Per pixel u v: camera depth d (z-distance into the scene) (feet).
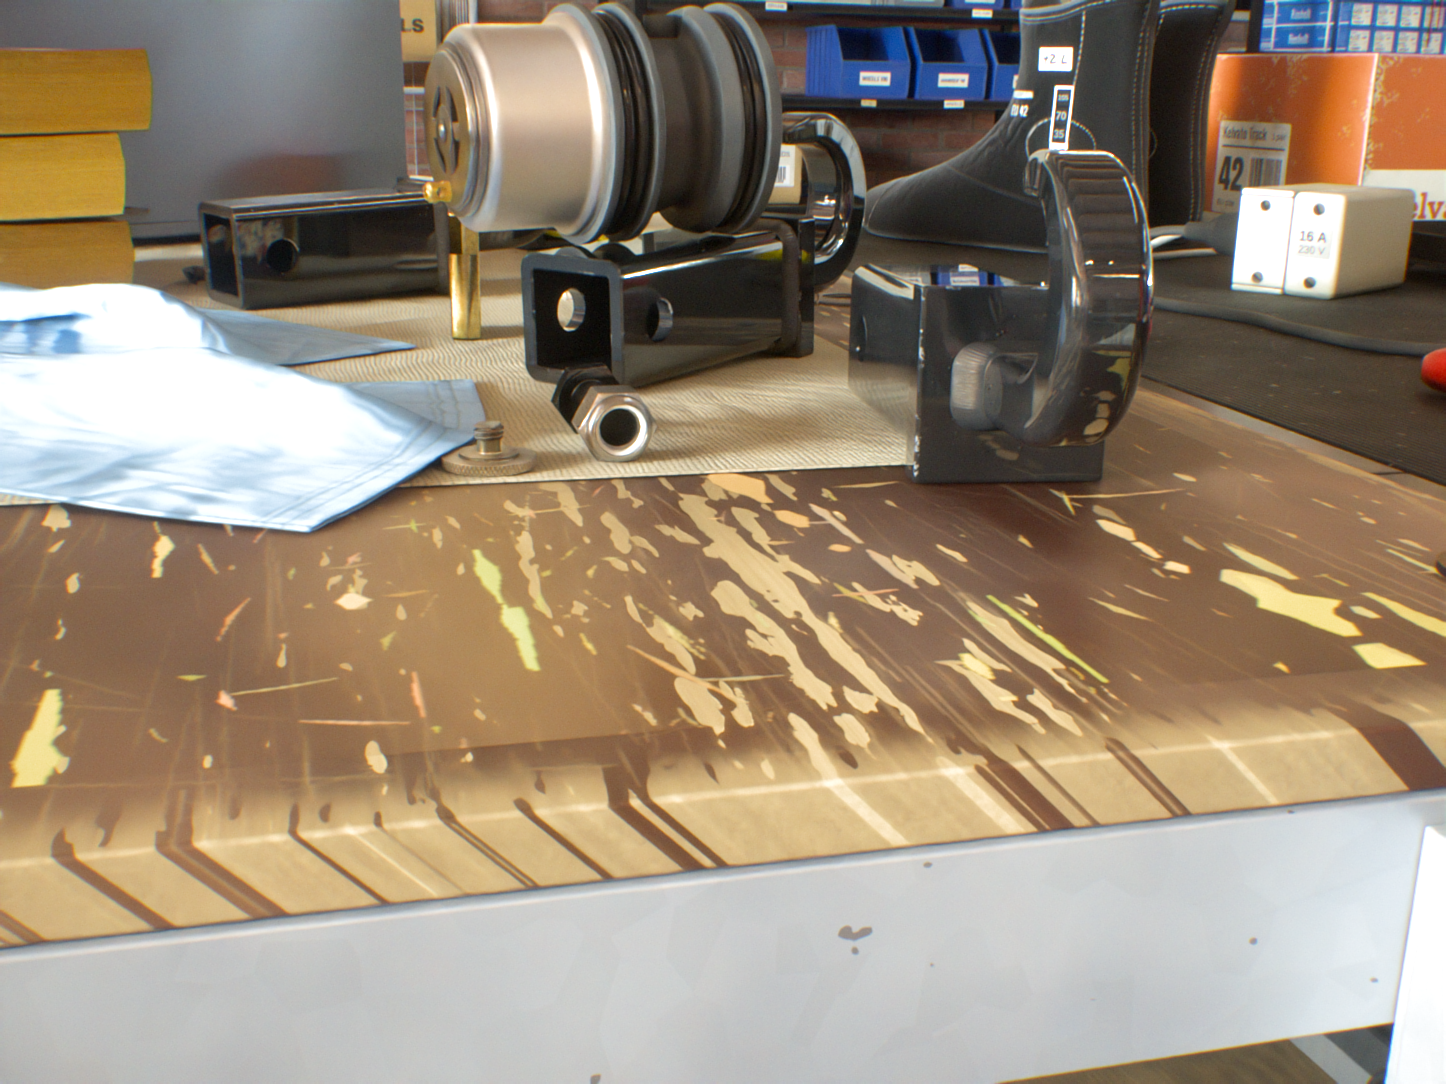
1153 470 1.672
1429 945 1.034
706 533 1.407
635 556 1.335
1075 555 1.364
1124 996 1.009
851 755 0.951
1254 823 0.997
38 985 0.819
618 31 1.928
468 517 1.442
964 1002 0.977
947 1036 0.981
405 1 14.189
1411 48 16.015
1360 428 2.060
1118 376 1.330
